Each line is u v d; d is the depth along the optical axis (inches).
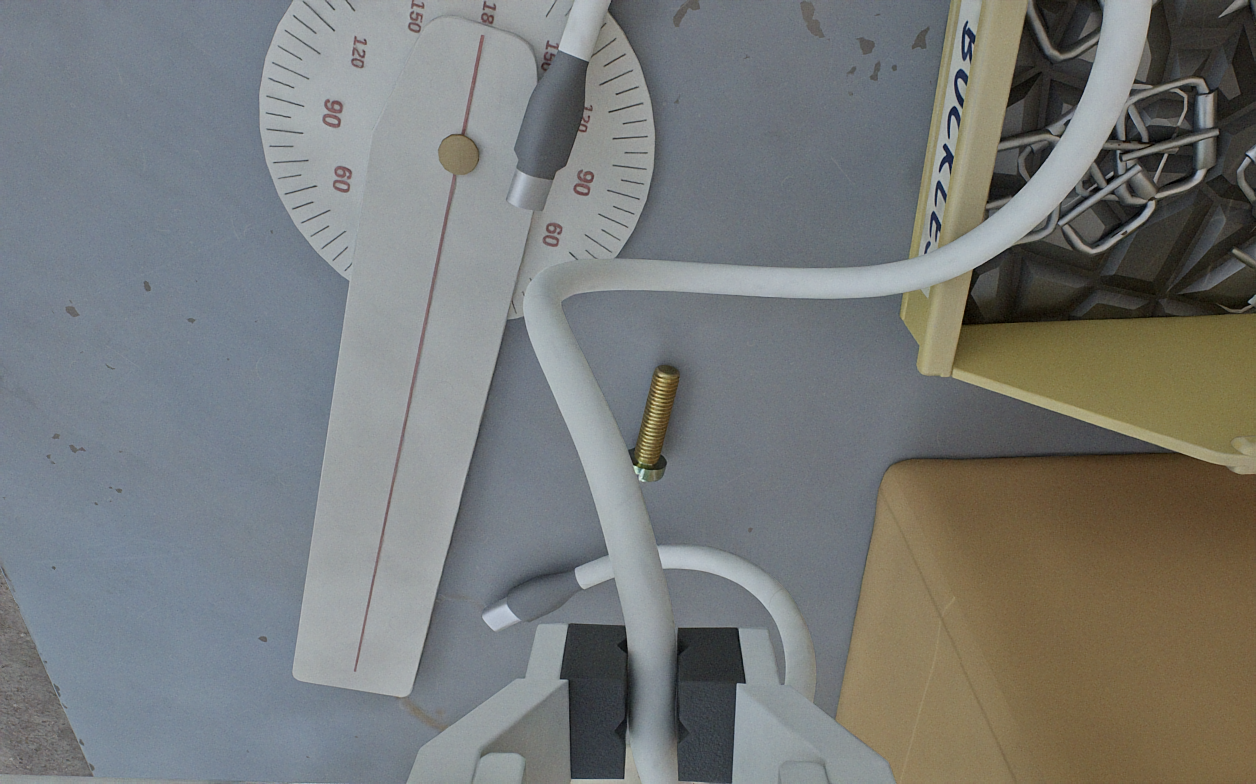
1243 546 9.48
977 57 7.08
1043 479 10.46
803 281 8.58
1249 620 8.59
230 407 10.12
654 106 8.46
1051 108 8.03
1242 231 8.73
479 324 9.37
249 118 8.39
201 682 12.57
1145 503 10.12
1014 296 9.08
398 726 13.25
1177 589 8.95
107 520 10.94
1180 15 7.62
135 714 12.89
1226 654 8.23
